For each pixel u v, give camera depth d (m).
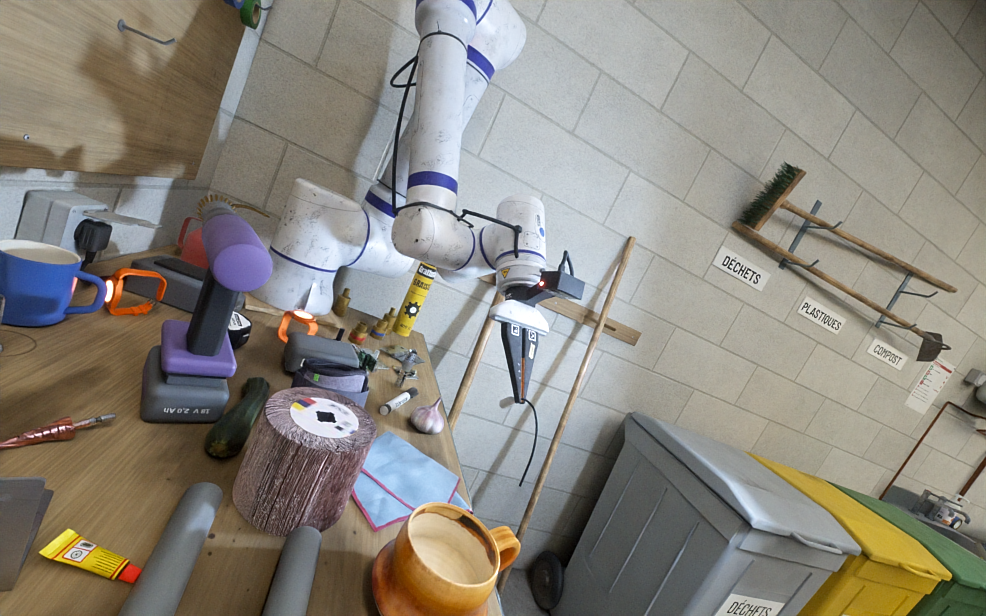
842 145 1.559
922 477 2.307
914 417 2.136
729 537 1.061
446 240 0.728
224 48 0.845
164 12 0.629
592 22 1.221
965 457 2.357
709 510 1.133
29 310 0.491
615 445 1.695
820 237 1.656
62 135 0.535
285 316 0.775
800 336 1.779
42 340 0.491
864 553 1.204
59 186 0.593
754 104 1.423
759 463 1.485
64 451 0.370
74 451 0.374
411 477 0.531
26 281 0.479
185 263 0.759
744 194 1.513
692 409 1.744
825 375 1.885
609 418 1.648
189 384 0.460
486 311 1.393
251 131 1.089
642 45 1.275
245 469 0.392
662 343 1.610
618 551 1.379
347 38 1.084
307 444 0.371
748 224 1.484
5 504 0.244
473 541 0.409
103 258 0.765
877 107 1.550
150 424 0.443
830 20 1.405
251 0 0.796
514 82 1.214
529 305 0.745
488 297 1.381
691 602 1.103
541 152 1.290
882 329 1.893
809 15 1.382
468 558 0.412
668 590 1.172
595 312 1.472
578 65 1.245
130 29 0.558
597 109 1.296
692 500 1.188
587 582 1.460
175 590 0.281
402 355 0.966
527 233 0.751
